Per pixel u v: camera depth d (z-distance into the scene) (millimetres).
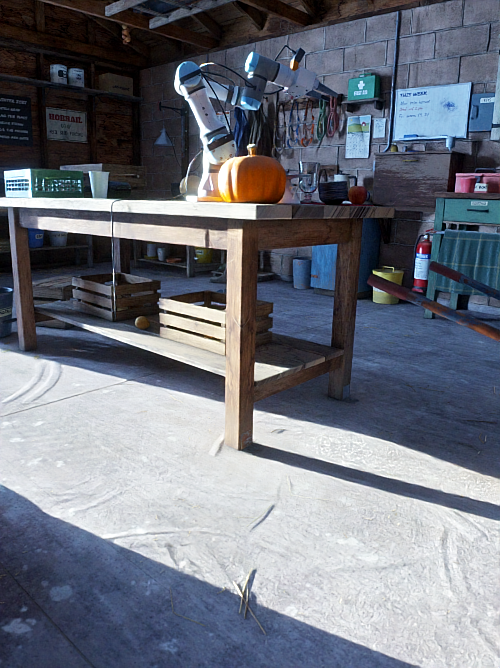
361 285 4277
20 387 2155
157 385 2228
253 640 939
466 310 3977
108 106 5972
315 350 2024
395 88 4054
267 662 892
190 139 5705
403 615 1004
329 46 4373
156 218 1762
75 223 2122
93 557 1149
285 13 4278
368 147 4289
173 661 889
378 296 4149
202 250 5476
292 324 3377
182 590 1060
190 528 1267
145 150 6258
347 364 2089
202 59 5376
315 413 1979
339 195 1728
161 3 4428
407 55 3939
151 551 1177
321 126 4571
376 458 1640
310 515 1333
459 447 1723
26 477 1468
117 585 1067
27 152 5377
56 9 5283
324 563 1153
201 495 1411
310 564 1149
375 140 4252
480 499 1416
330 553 1187
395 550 1200
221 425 1854
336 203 1754
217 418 1912
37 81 5001
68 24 5414
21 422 1824
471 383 2348
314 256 4387
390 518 1325
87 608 1001
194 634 949
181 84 1569
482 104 3581
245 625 974
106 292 2380
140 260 5751
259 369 1782
